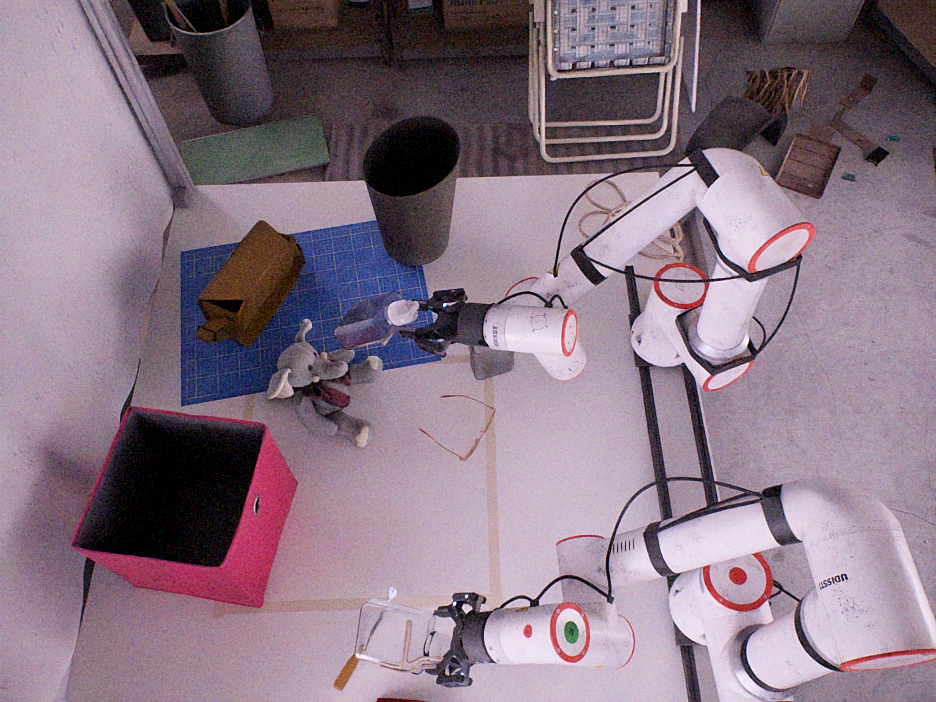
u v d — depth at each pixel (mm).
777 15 3594
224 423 1477
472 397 1787
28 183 1429
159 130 1914
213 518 1642
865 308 2967
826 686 2298
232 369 1834
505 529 1628
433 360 1835
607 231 1368
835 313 2959
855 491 984
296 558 1606
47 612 1435
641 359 1798
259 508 1454
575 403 1773
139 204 1899
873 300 2985
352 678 1486
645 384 1771
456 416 1763
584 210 2062
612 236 1360
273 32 3680
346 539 1624
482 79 3660
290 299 1932
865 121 3469
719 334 1482
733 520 1064
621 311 1898
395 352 1848
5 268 1353
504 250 2000
